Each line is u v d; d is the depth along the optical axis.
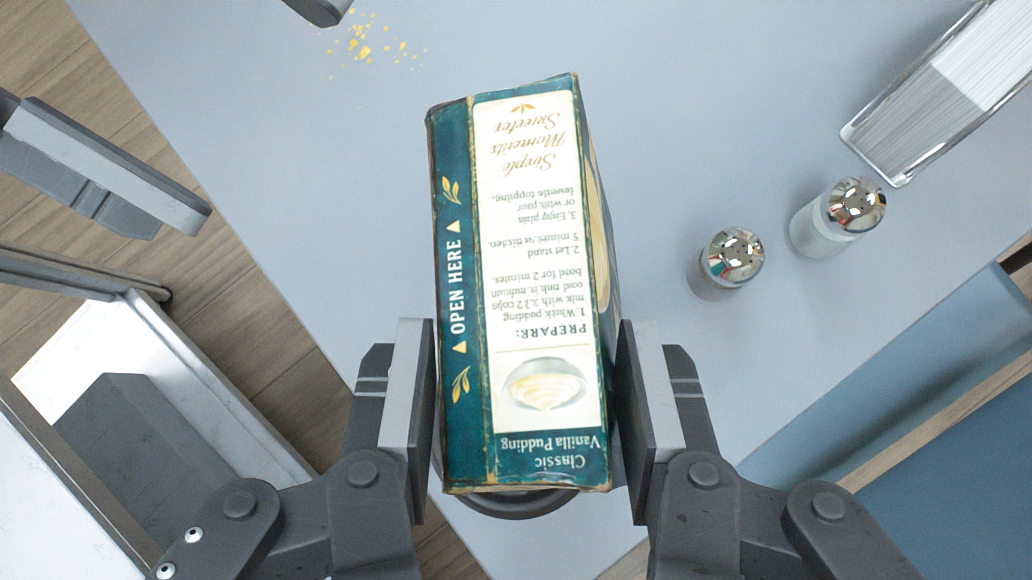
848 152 0.517
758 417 0.502
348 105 0.559
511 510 0.339
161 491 1.040
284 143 0.560
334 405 1.286
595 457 0.148
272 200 0.555
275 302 1.319
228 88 0.570
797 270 0.511
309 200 0.553
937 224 0.505
